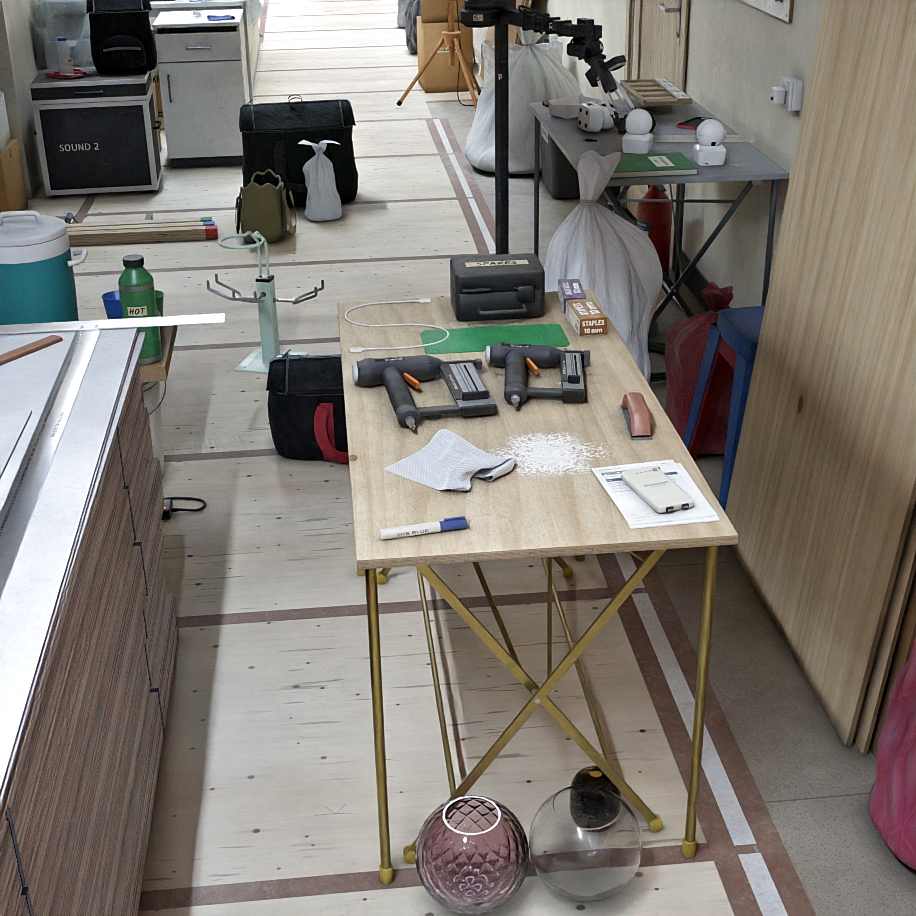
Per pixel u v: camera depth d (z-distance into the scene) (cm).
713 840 253.0
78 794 197.9
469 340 292.6
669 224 532.5
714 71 483.7
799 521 305.8
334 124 635.6
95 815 205.0
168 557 351.5
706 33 490.7
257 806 263.9
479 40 1087.1
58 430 239.2
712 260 500.9
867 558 270.1
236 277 556.6
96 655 219.5
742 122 455.3
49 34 699.7
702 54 497.4
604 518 220.2
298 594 334.1
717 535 214.5
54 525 208.3
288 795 266.7
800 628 303.0
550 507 223.9
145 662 275.8
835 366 289.1
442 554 210.7
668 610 324.5
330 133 636.0
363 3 1294.7
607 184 396.9
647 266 371.9
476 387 262.7
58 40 652.7
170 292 541.1
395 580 339.3
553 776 270.5
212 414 432.8
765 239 438.9
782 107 415.1
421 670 304.1
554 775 270.8
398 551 211.6
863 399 274.7
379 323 303.4
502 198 488.2
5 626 182.9
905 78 261.0
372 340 294.0
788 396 315.2
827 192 296.7
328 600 331.3
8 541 203.4
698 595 330.7
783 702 291.3
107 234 600.0
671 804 262.4
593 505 224.2
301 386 391.6
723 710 289.2
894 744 244.6
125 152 667.0
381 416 257.9
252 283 549.4
